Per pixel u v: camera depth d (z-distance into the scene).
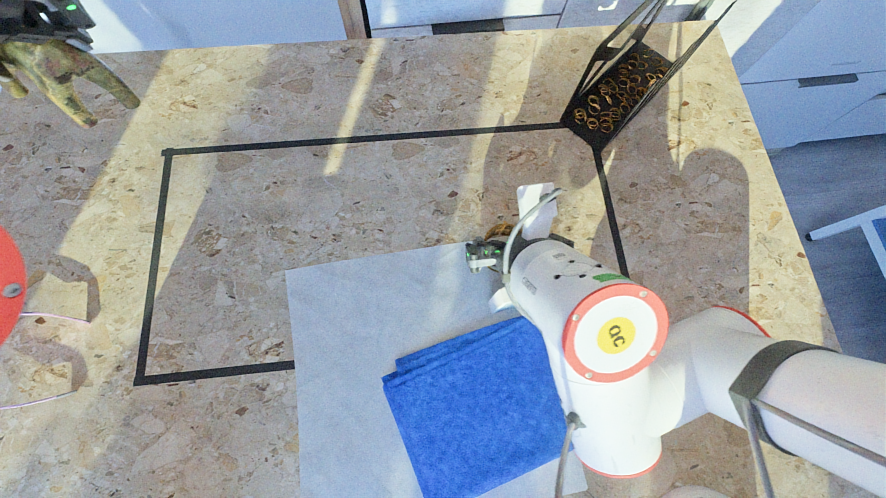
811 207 1.482
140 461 0.484
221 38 0.913
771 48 0.931
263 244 0.570
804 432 0.229
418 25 0.744
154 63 0.659
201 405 0.505
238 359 0.522
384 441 0.497
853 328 1.349
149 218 0.578
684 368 0.310
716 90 0.670
